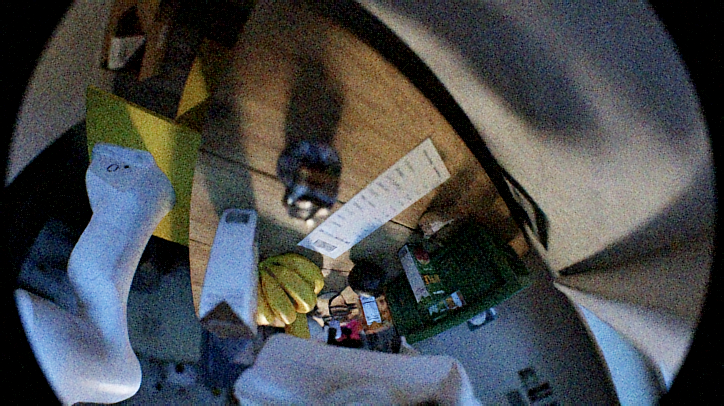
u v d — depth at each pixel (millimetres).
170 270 831
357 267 324
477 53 80
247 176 180
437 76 170
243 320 126
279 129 156
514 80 74
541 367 603
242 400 86
